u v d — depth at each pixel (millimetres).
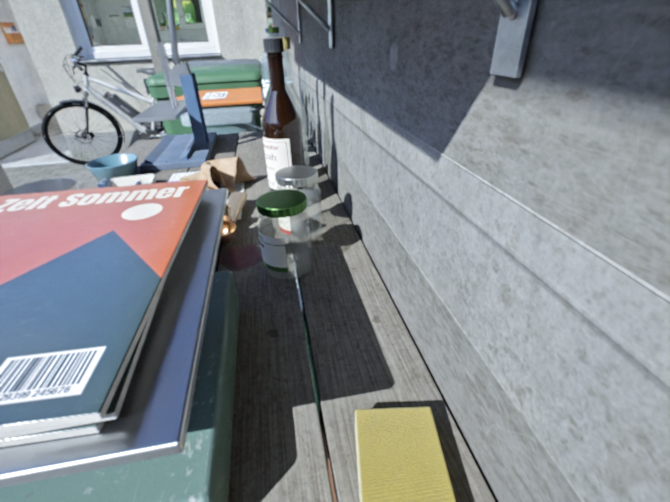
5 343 181
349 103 579
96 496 219
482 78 223
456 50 248
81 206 329
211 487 224
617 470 160
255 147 1118
